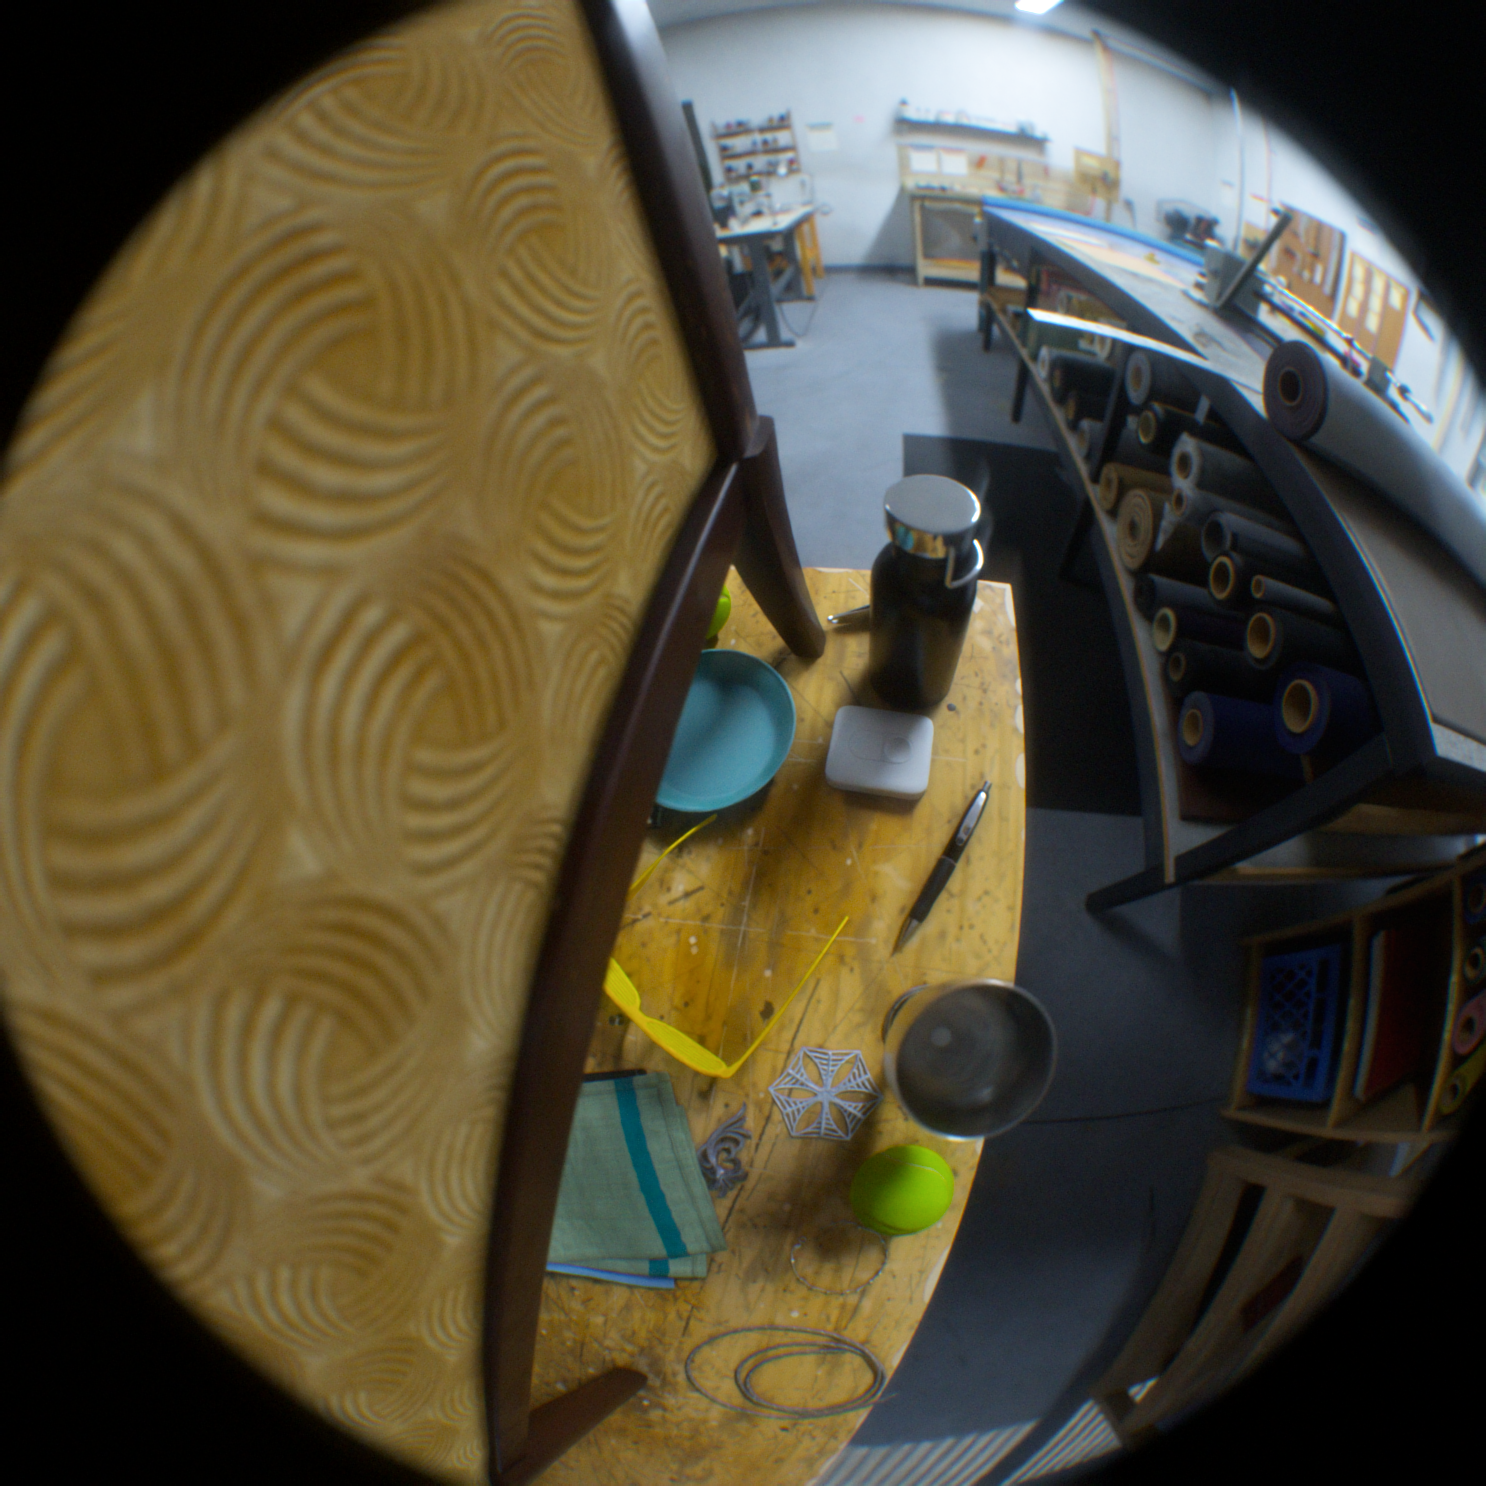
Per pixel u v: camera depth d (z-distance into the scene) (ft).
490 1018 0.397
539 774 0.468
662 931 1.182
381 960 0.275
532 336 0.319
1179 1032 2.384
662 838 1.290
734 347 0.684
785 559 1.103
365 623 0.253
